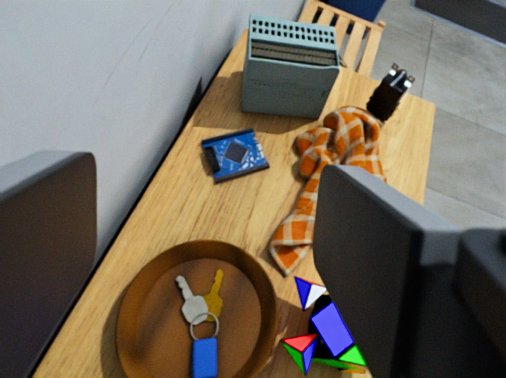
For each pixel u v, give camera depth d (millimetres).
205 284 378
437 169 1576
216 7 467
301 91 473
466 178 1590
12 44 190
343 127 472
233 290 382
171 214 412
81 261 62
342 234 62
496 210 1542
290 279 407
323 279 71
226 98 508
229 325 365
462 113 1788
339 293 62
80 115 271
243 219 428
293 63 433
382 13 2036
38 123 231
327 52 463
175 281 373
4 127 205
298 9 1283
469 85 1904
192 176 440
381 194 55
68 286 56
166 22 349
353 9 1750
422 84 1824
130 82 325
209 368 336
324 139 476
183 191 428
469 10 2246
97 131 302
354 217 58
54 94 235
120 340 325
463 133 1721
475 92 1888
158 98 397
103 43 265
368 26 1325
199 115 484
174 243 397
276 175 467
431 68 1900
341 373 373
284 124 510
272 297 372
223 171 449
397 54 1892
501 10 2337
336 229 65
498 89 1944
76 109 263
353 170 69
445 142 1665
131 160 389
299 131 510
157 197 417
